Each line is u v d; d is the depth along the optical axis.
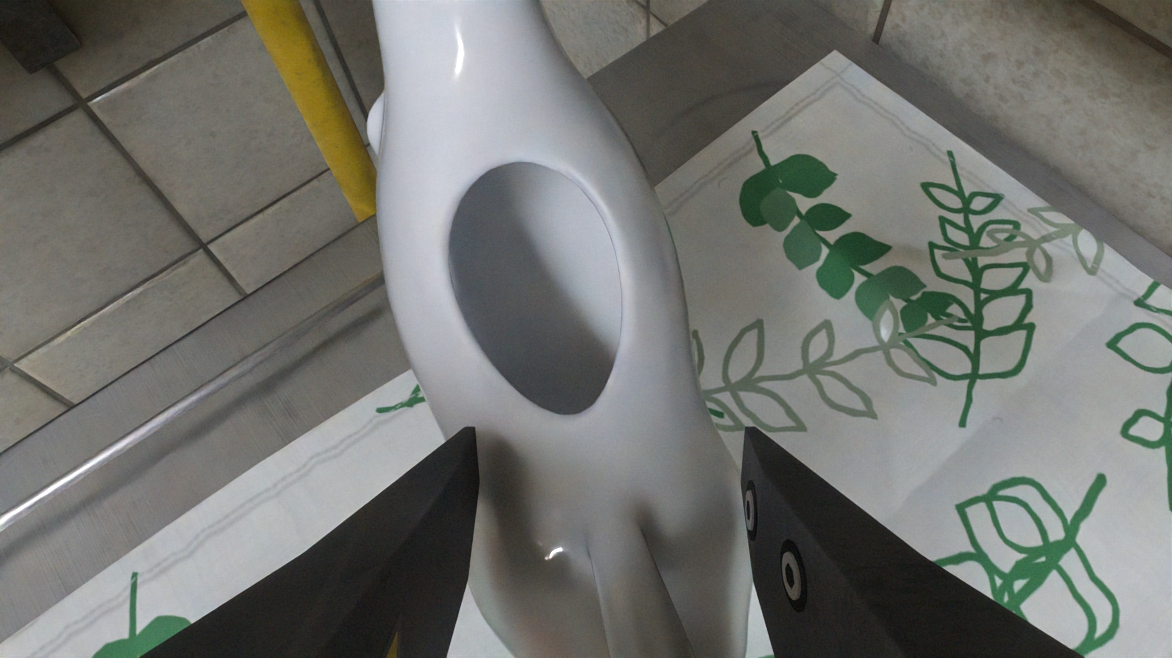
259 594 0.083
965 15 0.317
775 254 0.313
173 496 0.285
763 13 0.370
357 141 0.527
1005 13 0.303
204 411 0.299
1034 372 0.285
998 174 0.323
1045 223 0.311
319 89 0.477
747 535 0.121
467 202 0.177
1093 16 0.278
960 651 0.073
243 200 0.622
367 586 0.084
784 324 0.299
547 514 0.121
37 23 0.437
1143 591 0.251
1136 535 0.259
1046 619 0.249
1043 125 0.318
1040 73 0.306
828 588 0.089
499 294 0.176
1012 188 0.319
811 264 0.310
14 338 0.579
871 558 0.088
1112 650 0.244
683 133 0.343
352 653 0.081
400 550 0.091
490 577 0.124
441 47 0.133
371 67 0.612
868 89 0.346
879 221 0.316
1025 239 0.309
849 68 0.352
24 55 0.444
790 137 0.337
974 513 0.261
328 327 0.312
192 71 0.524
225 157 0.585
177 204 0.587
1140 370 0.281
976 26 0.316
